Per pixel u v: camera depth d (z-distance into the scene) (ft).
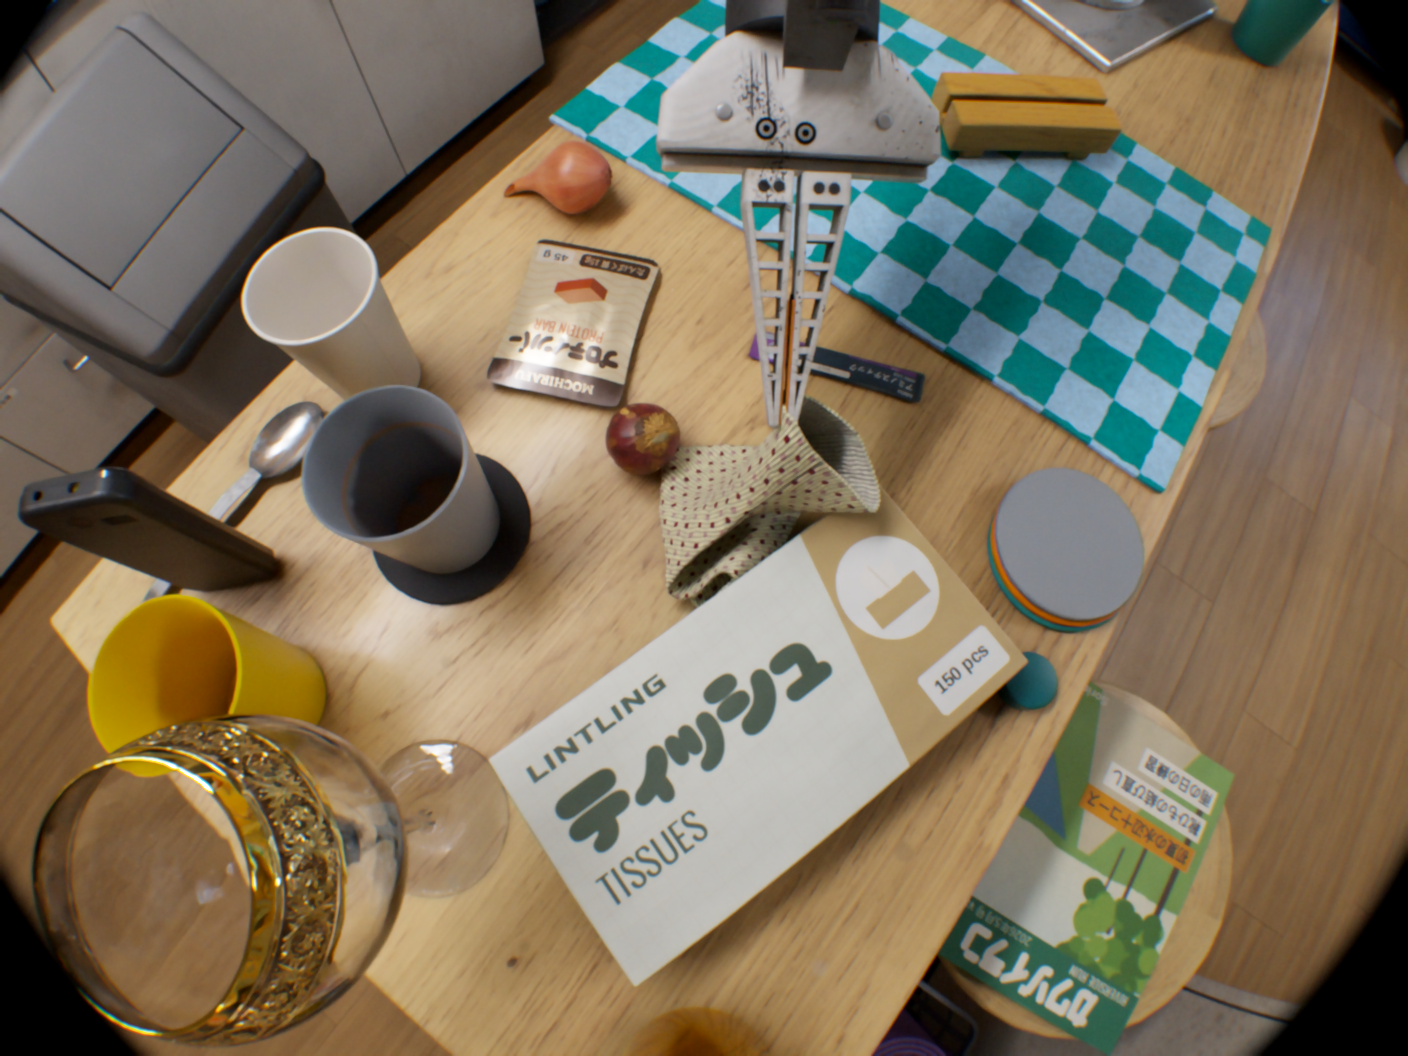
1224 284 1.531
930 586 1.103
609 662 1.207
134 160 2.377
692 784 0.990
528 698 1.182
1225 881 1.870
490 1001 1.014
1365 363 5.217
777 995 1.031
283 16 3.573
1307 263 5.563
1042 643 1.240
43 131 2.125
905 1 1.862
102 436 4.157
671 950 0.912
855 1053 1.001
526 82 5.876
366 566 1.253
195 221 2.559
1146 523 1.328
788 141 0.844
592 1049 0.994
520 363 1.368
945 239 1.531
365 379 1.223
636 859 0.953
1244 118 1.771
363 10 3.970
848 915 1.076
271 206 2.776
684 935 0.919
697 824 0.971
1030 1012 1.749
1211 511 4.693
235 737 0.533
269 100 3.835
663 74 1.695
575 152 1.425
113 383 4.025
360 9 3.949
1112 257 1.540
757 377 1.414
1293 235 5.671
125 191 2.367
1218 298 1.518
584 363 1.367
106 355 2.895
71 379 3.749
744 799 0.985
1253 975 3.608
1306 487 4.786
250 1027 0.448
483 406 1.373
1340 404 5.058
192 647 1.044
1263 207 1.648
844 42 0.756
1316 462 4.863
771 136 0.841
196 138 2.529
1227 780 1.959
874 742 1.017
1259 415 4.986
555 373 1.362
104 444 4.202
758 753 1.008
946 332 1.453
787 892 1.087
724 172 0.900
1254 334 2.567
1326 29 2.014
